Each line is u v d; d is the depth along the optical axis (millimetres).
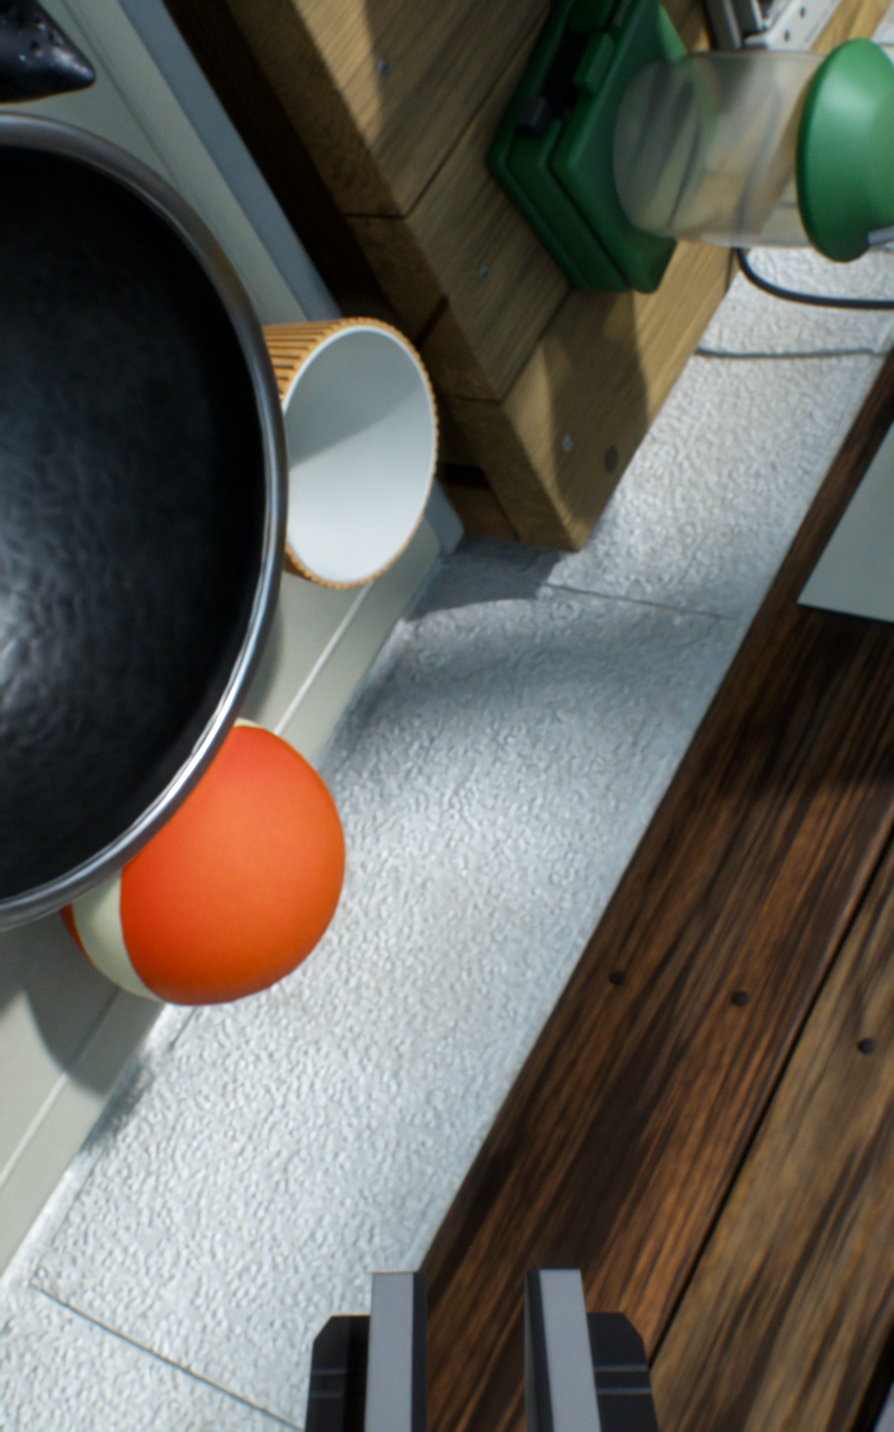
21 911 606
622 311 1005
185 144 775
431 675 1045
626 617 1021
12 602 704
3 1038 792
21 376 685
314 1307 849
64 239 641
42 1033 810
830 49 1135
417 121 837
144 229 624
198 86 773
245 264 817
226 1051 950
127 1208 918
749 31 1014
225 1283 874
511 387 938
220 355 656
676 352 1059
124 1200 922
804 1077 823
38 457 699
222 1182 906
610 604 1031
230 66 829
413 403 761
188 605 696
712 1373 764
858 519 989
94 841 643
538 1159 850
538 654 1023
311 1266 861
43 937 799
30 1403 877
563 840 945
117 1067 853
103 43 730
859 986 838
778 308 1110
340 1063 920
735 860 901
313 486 790
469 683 1031
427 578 1093
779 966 860
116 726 688
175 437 688
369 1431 206
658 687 978
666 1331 791
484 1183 854
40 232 639
